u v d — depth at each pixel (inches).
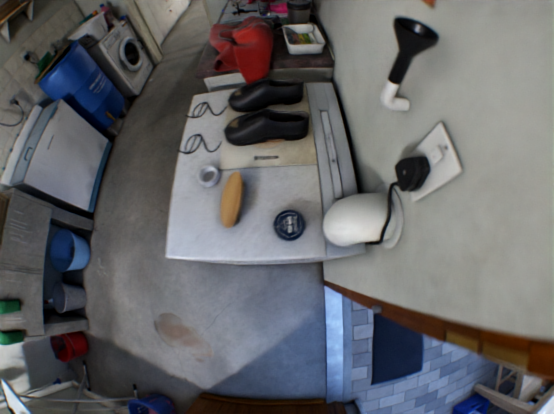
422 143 9.73
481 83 4.98
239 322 45.73
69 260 52.04
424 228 10.47
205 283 49.47
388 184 14.91
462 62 5.62
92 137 55.88
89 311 46.16
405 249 12.66
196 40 91.31
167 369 40.79
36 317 24.79
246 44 24.73
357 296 22.85
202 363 41.80
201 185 21.82
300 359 41.63
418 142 10.56
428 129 9.37
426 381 34.82
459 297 6.89
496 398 19.25
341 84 24.61
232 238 19.68
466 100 6.10
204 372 40.83
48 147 36.90
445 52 6.43
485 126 5.37
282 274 49.45
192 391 38.52
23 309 21.56
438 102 8.06
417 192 10.71
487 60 4.26
